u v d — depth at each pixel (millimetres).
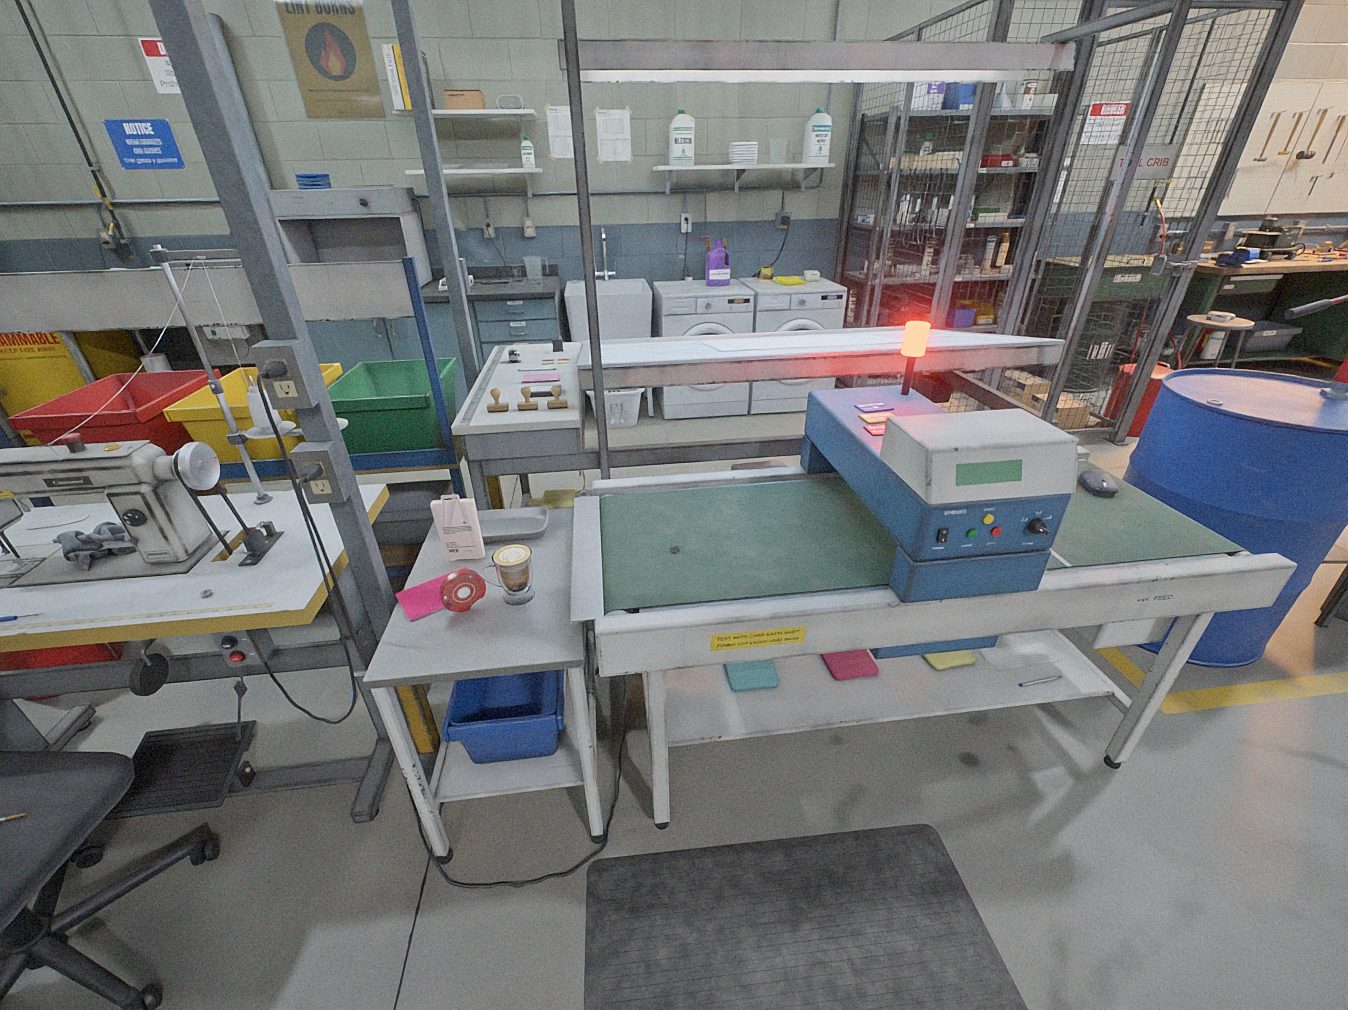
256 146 3482
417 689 1510
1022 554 1154
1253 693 1885
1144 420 3631
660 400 4248
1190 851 1453
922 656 1746
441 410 2005
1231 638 1924
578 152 1351
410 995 1222
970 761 1685
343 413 2018
